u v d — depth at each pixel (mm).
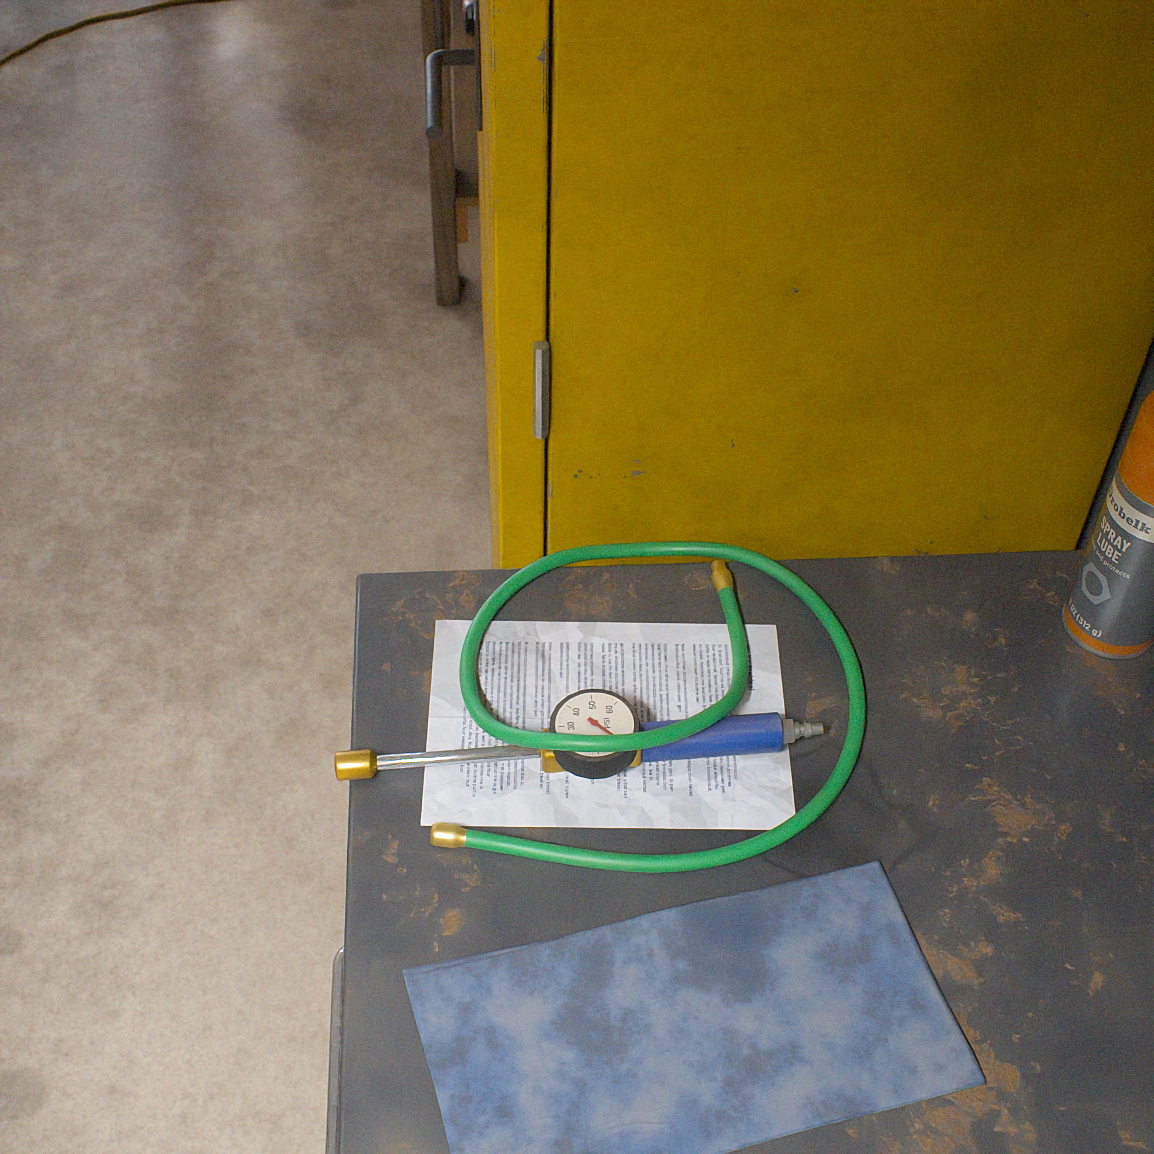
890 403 1273
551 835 1029
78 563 2365
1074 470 1344
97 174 2988
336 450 2530
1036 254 1172
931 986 961
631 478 1318
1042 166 1115
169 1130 1817
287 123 3109
